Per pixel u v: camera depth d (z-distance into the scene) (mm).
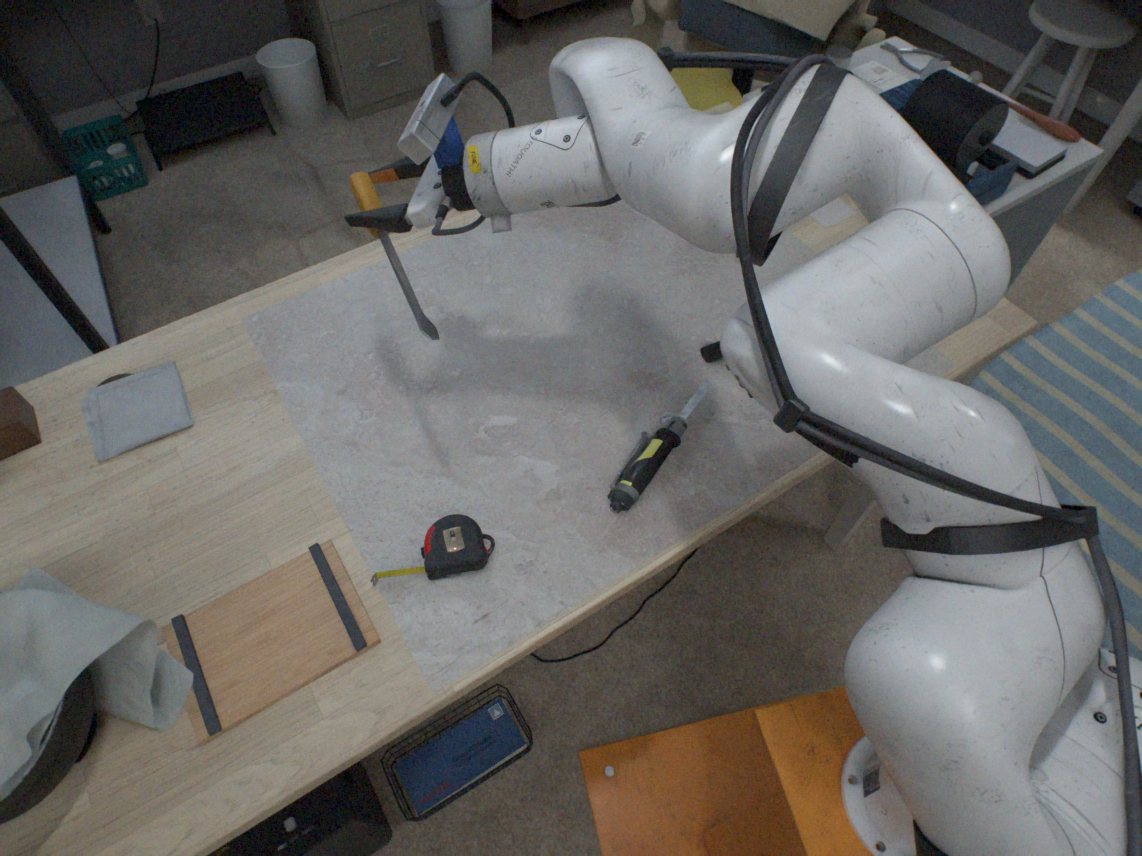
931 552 375
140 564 820
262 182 2477
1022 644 346
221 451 910
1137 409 1846
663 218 483
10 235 1351
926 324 401
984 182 1098
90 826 662
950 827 368
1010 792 332
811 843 621
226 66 2808
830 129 421
